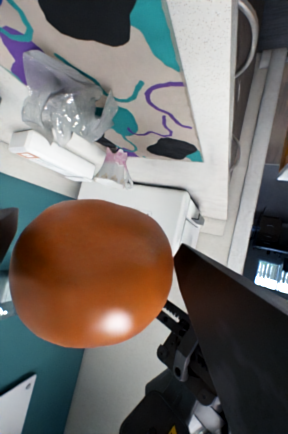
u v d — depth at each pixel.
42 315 0.056
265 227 4.482
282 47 0.993
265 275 8.790
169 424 0.165
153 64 0.184
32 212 0.695
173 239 0.559
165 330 1.007
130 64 0.190
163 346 0.189
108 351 1.103
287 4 0.827
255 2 0.454
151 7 0.139
